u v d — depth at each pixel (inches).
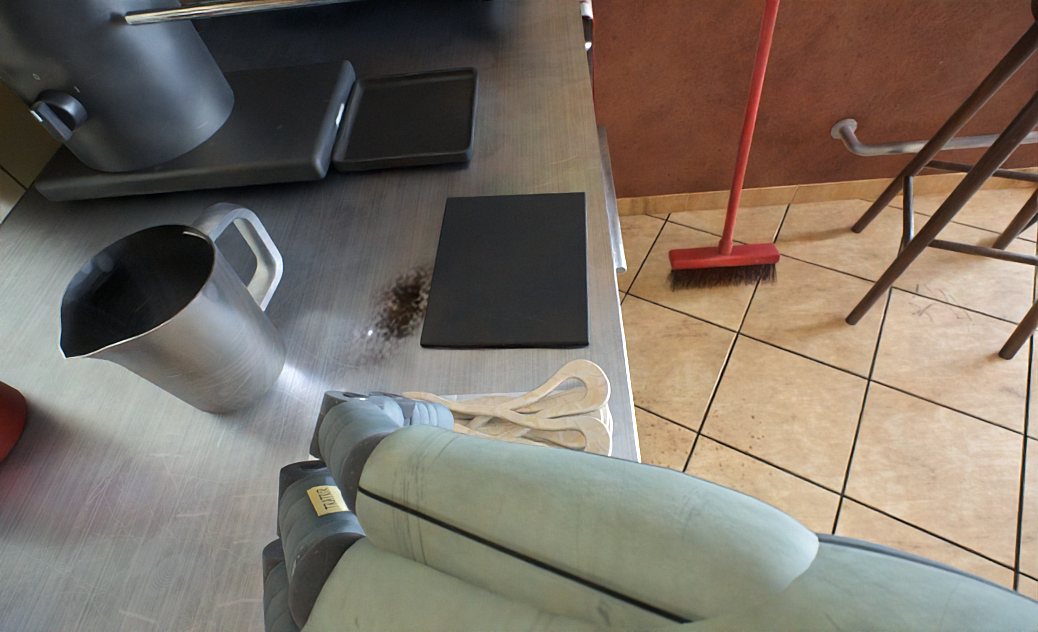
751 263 54.62
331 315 16.18
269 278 15.57
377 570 3.06
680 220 63.93
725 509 2.52
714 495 2.62
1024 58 39.37
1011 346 48.53
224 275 12.51
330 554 3.42
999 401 47.60
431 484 2.96
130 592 12.19
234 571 12.21
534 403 13.09
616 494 2.65
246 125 20.43
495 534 2.70
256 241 14.91
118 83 17.30
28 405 15.47
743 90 51.47
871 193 61.94
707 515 2.49
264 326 14.29
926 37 47.17
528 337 14.74
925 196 62.00
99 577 12.45
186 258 13.99
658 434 49.20
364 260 17.34
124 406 15.10
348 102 21.73
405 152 20.05
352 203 18.99
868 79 50.47
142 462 14.03
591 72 34.43
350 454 3.44
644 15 45.74
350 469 3.35
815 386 50.23
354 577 3.11
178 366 12.31
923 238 44.31
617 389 13.78
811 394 49.82
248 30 27.48
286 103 21.01
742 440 48.05
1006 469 44.33
